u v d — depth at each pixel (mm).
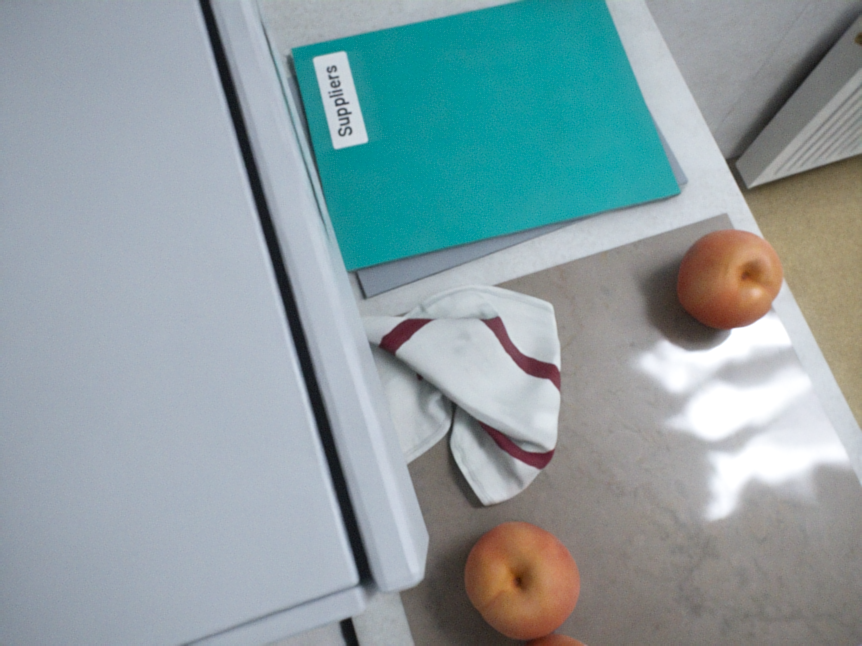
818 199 1781
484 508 551
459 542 543
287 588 106
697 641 523
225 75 510
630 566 539
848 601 532
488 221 612
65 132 128
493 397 554
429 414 564
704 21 1100
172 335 117
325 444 434
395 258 602
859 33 1185
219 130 129
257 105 131
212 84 132
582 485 556
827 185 1793
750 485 557
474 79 655
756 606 530
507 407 548
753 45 1222
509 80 655
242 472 111
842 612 529
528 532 488
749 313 537
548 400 556
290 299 462
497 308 598
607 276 609
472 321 563
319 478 110
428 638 523
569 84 654
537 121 642
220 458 111
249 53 135
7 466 111
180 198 125
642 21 689
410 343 561
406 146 634
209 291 119
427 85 653
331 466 430
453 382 551
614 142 636
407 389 574
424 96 649
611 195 620
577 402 576
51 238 122
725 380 582
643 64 675
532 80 655
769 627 526
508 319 595
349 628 583
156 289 120
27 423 113
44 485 110
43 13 136
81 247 122
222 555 107
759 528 547
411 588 533
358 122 641
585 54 664
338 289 123
